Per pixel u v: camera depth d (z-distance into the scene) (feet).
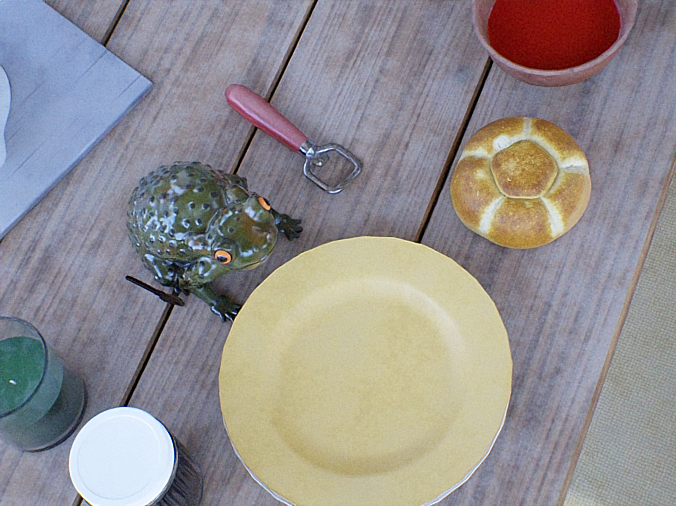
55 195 3.620
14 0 3.912
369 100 3.570
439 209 3.388
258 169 3.539
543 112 3.457
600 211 3.304
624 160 3.354
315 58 3.662
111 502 2.878
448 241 3.344
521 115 3.465
